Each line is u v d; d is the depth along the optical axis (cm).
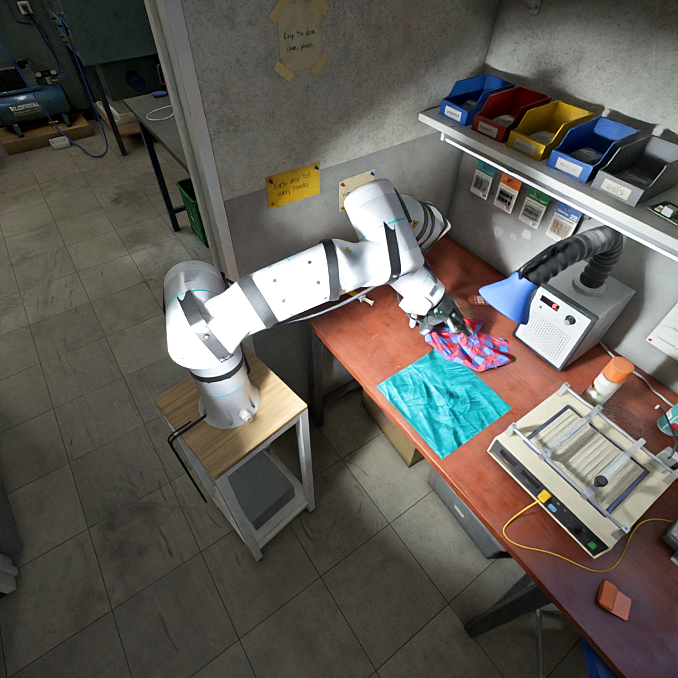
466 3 105.3
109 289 255.9
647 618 81.3
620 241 95.5
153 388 208.6
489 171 131.4
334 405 203.0
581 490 85.7
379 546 161.5
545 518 93.6
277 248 120.4
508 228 139.3
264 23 81.8
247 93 88.3
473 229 152.1
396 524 166.9
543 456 89.7
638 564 87.6
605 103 100.9
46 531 164.0
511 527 92.2
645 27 88.8
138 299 250.3
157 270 268.0
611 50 95.4
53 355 221.7
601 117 98.0
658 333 113.1
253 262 118.5
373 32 95.9
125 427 194.2
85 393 206.3
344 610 147.7
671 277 105.1
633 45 91.8
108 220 304.2
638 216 84.0
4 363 218.0
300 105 96.9
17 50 358.4
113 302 248.4
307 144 104.5
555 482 90.6
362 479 178.9
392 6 94.6
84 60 313.6
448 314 115.8
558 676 136.2
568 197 93.4
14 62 342.7
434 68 112.3
